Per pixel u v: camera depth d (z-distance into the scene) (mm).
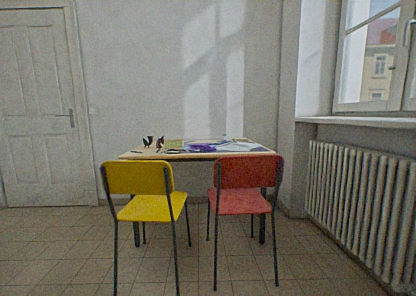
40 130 1970
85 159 2003
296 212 1743
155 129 1968
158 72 1875
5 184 2067
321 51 1515
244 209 1080
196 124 1959
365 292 1022
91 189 2058
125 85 1896
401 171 818
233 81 1889
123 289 1075
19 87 1904
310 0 1455
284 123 1800
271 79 1886
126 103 1925
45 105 1933
